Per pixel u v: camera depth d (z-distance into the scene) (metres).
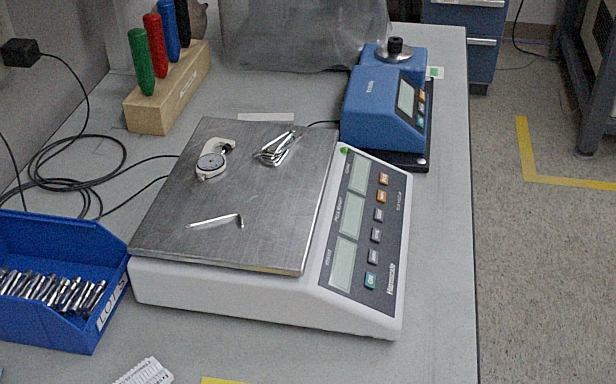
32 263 0.836
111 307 0.761
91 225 0.777
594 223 2.144
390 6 3.268
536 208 2.209
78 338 0.703
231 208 0.760
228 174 0.813
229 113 1.136
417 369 0.707
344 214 0.798
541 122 2.639
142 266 0.721
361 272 0.738
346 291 0.707
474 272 0.825
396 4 3.255
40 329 0.706
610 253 2.030
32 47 0.962
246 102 1.165
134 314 0.774
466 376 0.699
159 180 0.983
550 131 2.586
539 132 2.581
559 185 2.308
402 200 0.868
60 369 0.712
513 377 1.672
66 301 0.760
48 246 0.826
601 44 2.542
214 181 0.802
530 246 2.061
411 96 1.039
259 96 1.182
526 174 2.361
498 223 2.150
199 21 1.271
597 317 1.825
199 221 0.734
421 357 0.720
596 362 1.702
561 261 2.005
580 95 2.514
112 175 0.995
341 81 1.223
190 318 0.768
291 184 0.795
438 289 0.800
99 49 1.283
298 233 0.723
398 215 0.841
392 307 0.719
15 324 0.711
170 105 1.082
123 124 1.110
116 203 0.941
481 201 2.242
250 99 1.174
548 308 1.855
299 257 0.693
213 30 1.409
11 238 0.830
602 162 2.416
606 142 2.521
